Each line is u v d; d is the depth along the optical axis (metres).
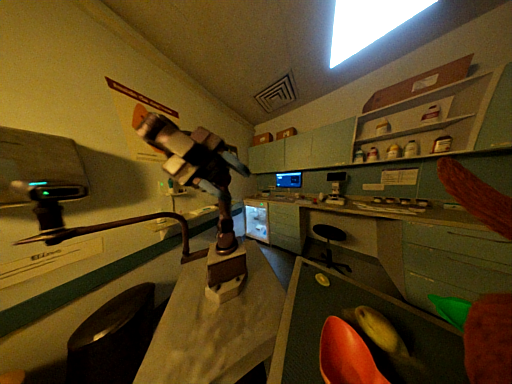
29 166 0.708
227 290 0.574
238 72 1.363
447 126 1.367
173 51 1.211
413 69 1.475
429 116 1.344
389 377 0.339
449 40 1.392
